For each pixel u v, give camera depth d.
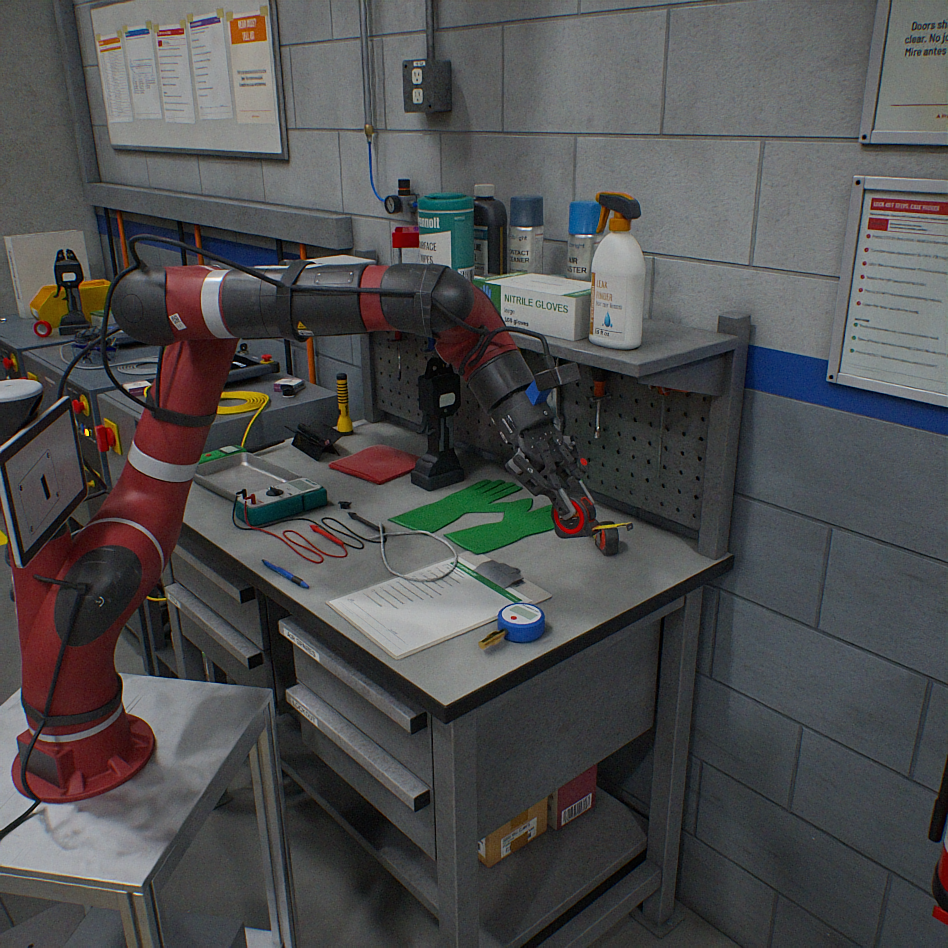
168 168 3.094
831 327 1.459
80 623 1.282
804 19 1.368
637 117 1.633
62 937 2.006
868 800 1.633
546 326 1.539
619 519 1.860
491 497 1.961
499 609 1.525
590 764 1.746
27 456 1.217
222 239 2.931
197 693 1.612
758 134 1.469
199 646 2.112
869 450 1.464
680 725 1.825
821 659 1.632
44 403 2.917
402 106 2.106
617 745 1.793
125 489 1.447
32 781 1.390
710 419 1.615
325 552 1.735
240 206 2.684
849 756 1.639
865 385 1.429
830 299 1.448
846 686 1.607
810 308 1.478
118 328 1.351
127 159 3.326
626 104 1.644
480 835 1.574
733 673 1.793
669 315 1.691
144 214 3.213
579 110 1.727
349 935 2.009
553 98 1.766
